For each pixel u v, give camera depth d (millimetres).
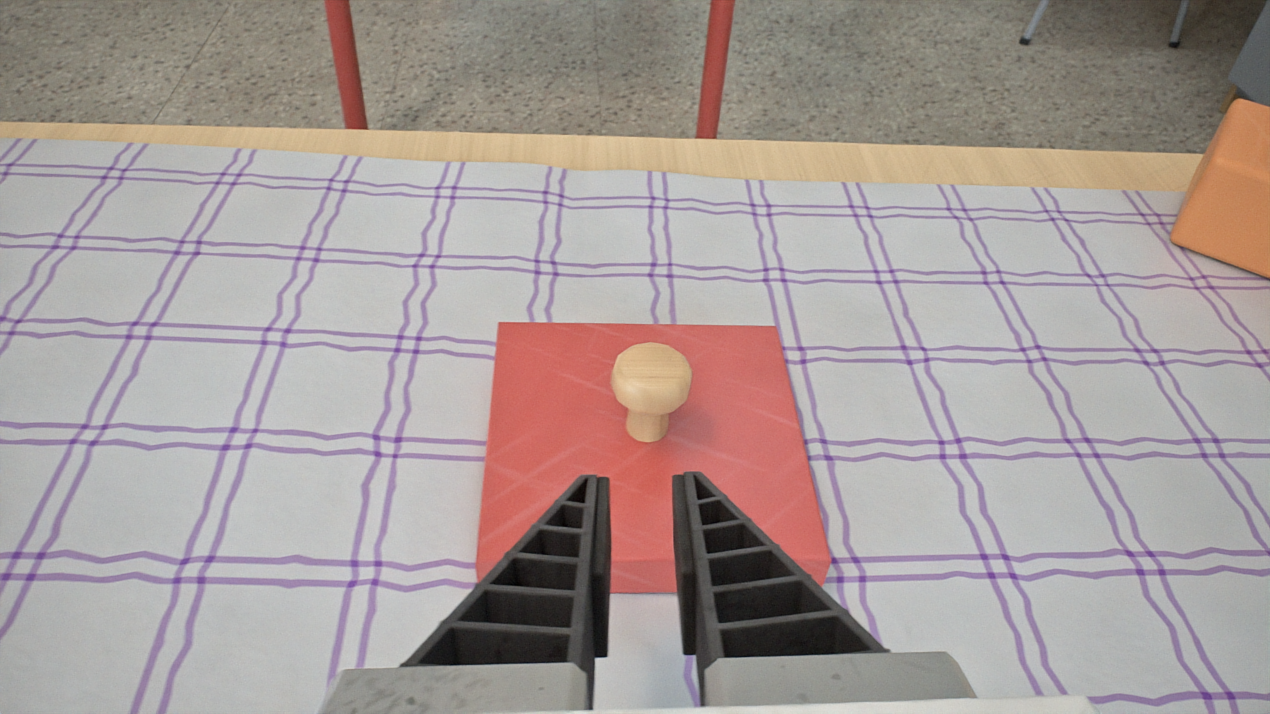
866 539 216
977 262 299
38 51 1822
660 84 1886
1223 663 198
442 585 200
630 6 2159
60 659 182
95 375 238
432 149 329
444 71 1867
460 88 1820
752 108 1838
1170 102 1986
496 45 1966
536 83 1855
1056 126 1870
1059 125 1874
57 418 227
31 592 192
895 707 82
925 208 320
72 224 283
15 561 197
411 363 249
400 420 234
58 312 254
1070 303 287
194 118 1676
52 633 186
